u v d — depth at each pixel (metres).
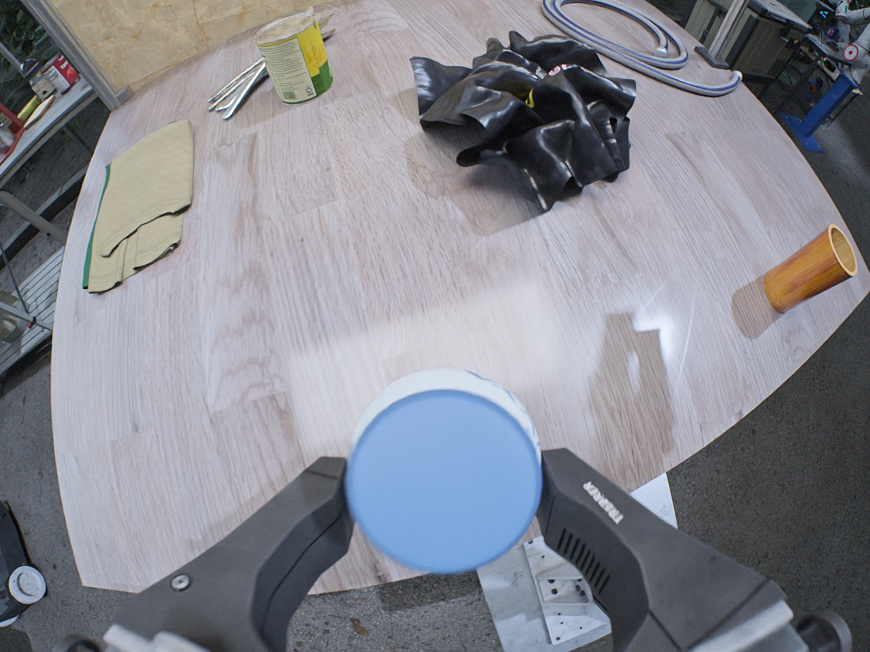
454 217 0.310
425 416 0.058
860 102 1.924
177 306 0.296
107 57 0.359
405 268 0.296
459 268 0.295
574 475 0.094
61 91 0.457
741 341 0.263
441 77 0.343
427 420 0.057
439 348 0.275
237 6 0.423
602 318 0.277
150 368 0.278
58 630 0.648
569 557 0.087
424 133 0.345
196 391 0.270
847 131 1.589
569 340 0.273
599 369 0.264
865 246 1.161
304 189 0.328
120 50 0.366
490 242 0.301
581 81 0.278
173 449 0.253
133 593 0.795
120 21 0.315
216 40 0.471
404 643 0.794
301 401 0.266
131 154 0.344
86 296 0.309
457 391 0.061
